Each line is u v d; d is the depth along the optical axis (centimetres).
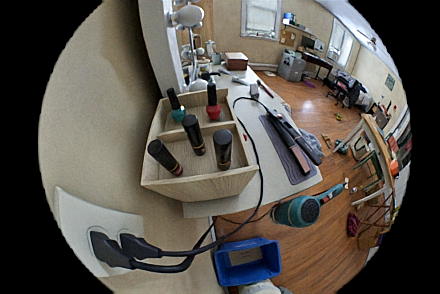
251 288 27.3
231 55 69.2
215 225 80.8
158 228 16.6
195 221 43.2
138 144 17.8
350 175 93.3
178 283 10.2
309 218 17.3
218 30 158.0
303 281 30.5
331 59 195.4
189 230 32.7
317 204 19.0
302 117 152.6
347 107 191.8
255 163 33.0
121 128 13.2
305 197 20.8
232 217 84.8
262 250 65.1
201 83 24.0
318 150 112.5
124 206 10.4
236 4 106.8
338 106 185.7
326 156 113.6
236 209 25.9
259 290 23.3
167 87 20.5
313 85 218.7
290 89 200.7
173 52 16.0
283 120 36.1
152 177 13.5
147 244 5.8
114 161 10.9
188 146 18.4
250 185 29.4
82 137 5.5
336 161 108.2
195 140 14.0
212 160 17.0
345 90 145.7
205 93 21.7
